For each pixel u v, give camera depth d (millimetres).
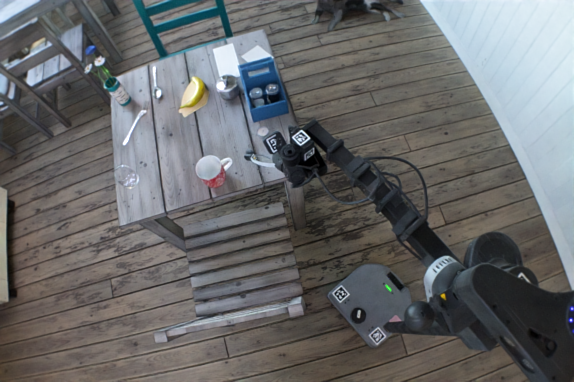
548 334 338
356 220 1844
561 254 1629
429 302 499
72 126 2265
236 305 1341
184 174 1177
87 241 2001
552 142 1496
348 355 1668
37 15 1768
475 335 592
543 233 1693
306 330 1725
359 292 1589
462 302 414
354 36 2182
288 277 1347
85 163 2157
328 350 1687
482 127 1903
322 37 2206
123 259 1942
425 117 1960
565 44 1189
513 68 1597
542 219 1714
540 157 1623
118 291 1894
